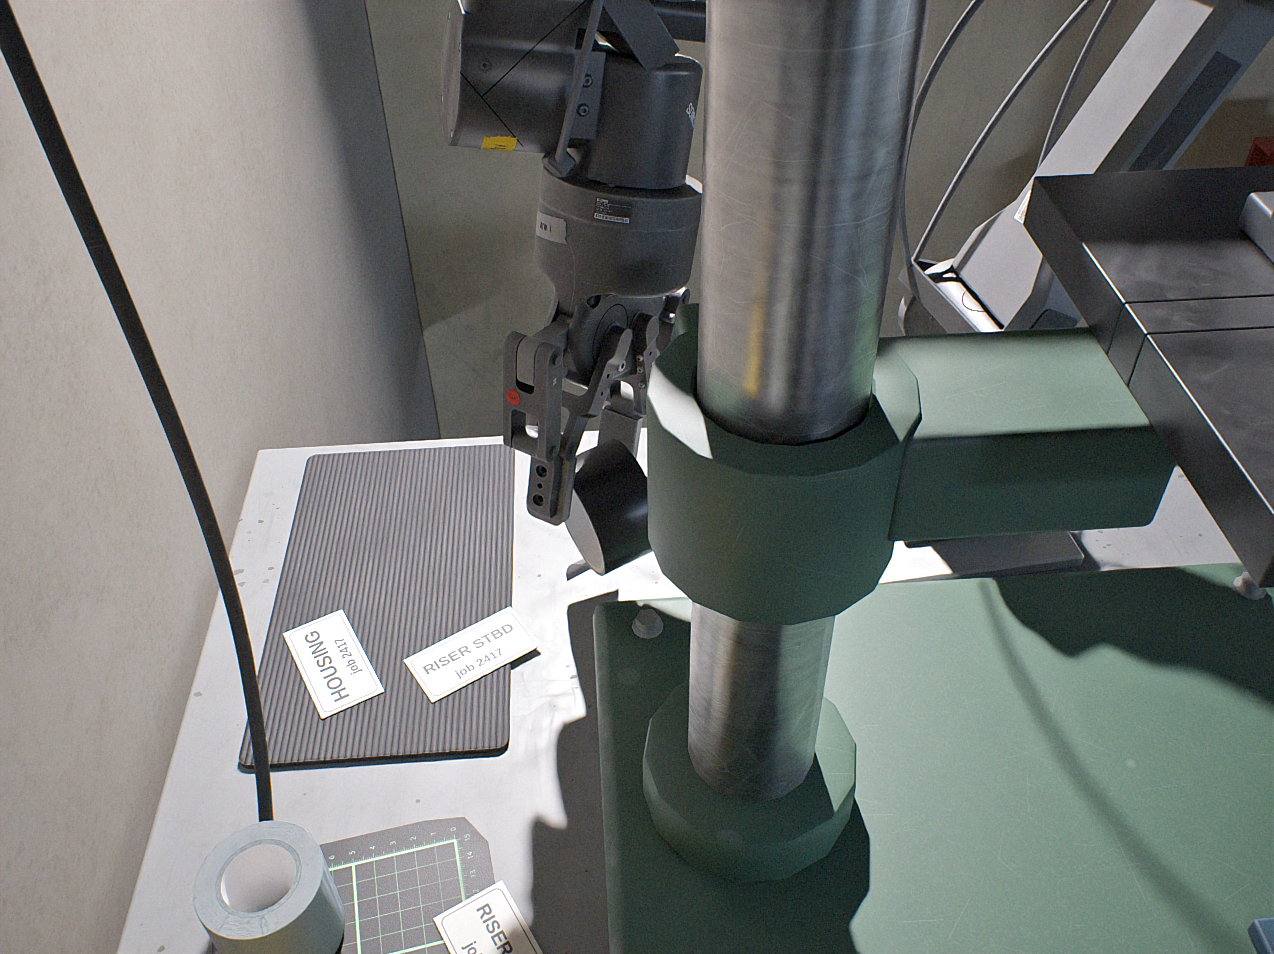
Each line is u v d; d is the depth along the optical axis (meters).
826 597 0.382
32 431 0.491
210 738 0.606
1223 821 0.522
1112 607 0.621
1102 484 0.374
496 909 0.528
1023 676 0.586
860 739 0.559
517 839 0.559
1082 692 0.578
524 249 1.603
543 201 0.504
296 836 0.499
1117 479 0.373
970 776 0.542
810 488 0.344
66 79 0.544
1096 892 0.497
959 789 0.537
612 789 0.540
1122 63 0.560
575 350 0.512
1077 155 0.574
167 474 0.644
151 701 0.603
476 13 0.439
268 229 0.883
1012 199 1.605
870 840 0.518
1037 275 0.584
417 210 1.550
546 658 0.644
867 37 0.270
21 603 0.473
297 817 0.570
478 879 0.540
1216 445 0.323
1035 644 0.602
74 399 0.533
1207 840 0.515
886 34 0.271
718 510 0.360
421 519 0.725
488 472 0.759
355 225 1.229
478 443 0.787
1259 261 0.391
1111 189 0.431
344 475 0.758
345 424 1.121
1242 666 0.589
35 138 0.509
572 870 0.546
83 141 0.559
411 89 1.436
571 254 0.497
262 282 0.858
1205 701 0.573
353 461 0.769
